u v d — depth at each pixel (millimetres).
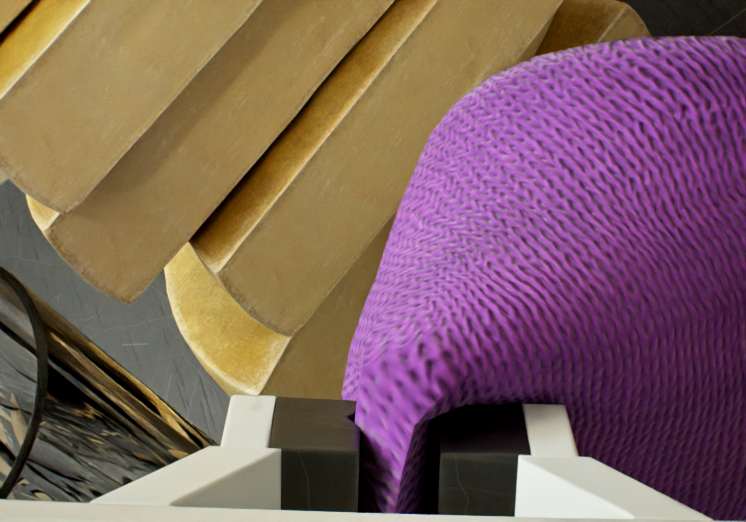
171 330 502
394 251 210
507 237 197
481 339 184
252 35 382
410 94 394
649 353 195
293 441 179
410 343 182
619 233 198
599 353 190
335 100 391
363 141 391
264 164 394
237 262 383
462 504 179
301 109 397
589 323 190
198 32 363
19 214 553
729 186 206
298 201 387
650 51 213
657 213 201
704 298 199
